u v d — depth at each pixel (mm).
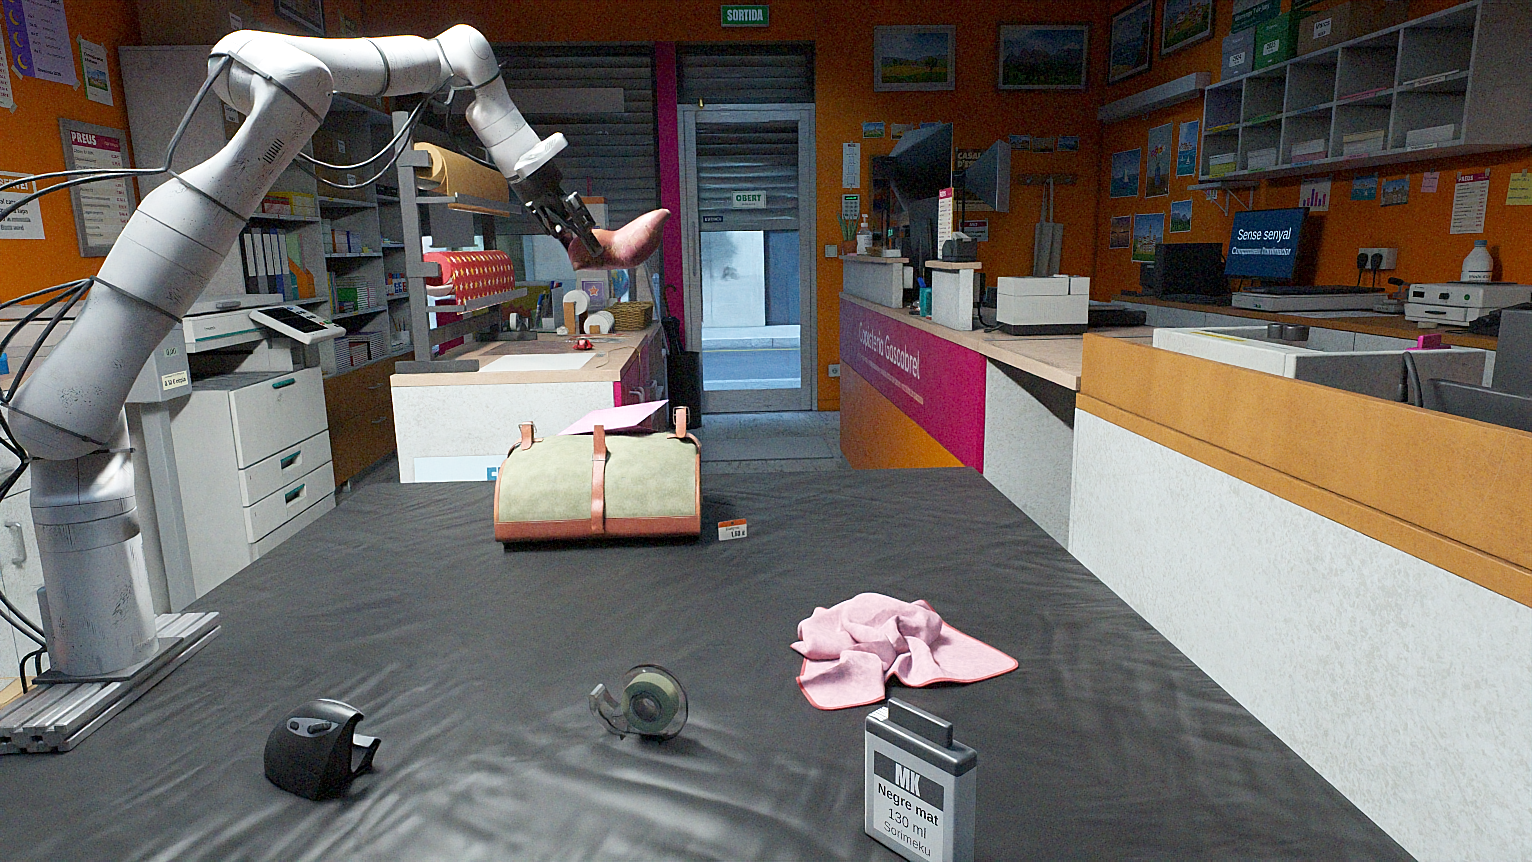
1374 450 930
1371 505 936
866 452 4073
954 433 2557
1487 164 3227
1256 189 4593
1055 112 6325
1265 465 1118
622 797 814
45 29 3079
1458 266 3365
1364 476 945
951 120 6293
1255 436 1134
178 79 3466
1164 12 5441
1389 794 915
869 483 1864
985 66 6235
